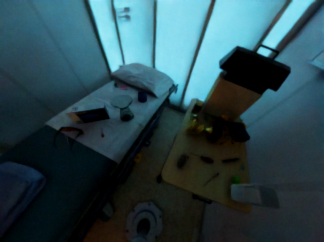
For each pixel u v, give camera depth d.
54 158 0.493
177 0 0.764
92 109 0.600
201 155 0.537
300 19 0.596
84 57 1.233
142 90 1.010
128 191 0.974
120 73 0.965
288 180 0.417
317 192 0.310
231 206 0.405
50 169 0.458
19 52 0.715
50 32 0.836
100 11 1.005
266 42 0.768
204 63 1.103
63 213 0.374
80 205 0.425
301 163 0.395
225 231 0.622
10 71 0.709
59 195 0.407
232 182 0.473
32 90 0.887
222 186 0.453
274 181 0.476
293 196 0.374
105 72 1.652
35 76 0.870
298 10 0.573
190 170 0.476
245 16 0.701
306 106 0.456
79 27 1.032
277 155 0.518
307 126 0.424
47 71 0.942
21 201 0.337
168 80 1.137
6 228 0.299
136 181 1.047
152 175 1.118
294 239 0.312
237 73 0.473
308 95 0.462
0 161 0.423
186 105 1.721
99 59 1.445
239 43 0.848
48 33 0.827
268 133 0.635
